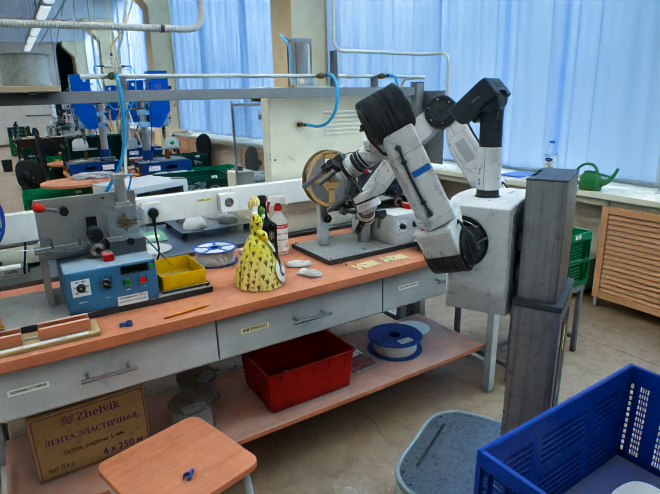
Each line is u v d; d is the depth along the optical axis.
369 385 2.099
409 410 2.325
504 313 1.323
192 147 10.034
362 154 1.464
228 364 2.774
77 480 1.585
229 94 2.027
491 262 1.272
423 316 2.750
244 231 2.454
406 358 2.302
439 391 2.469
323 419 2.275
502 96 1.303
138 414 1.711
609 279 3.587
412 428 2.196
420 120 1.649
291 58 2.492
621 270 3.188
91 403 1.607
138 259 1.543
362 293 1.868
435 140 2.548
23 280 1.831
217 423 1.869
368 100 1.046
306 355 2.272
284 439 2.144
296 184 2.275
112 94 1.794
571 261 2.594
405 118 1.039
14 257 1.959
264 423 1.864
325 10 5.724
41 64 1.624
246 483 1.358
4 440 1.768
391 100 1.028
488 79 1.278
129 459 1.357
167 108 4.877
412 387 2.511
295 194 2.284
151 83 4.746
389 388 2.508
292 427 2.223
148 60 10.683
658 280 3.002
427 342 2.456
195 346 1.549
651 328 3.056
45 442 1.546
